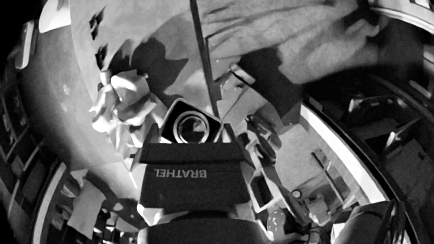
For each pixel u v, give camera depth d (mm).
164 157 115
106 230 2785
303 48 1011
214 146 136
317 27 894
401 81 1023
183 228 61
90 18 175
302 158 1847
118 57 279
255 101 1071
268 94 1235
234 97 1005
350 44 982
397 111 881
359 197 707
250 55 1014
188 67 344
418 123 554
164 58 316
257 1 757
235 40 930
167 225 62
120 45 262
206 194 98
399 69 1153
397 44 894
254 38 936
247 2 758
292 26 892
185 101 186
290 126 1486
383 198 493
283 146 1644
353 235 98
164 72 338
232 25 858
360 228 100
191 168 115
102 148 1250
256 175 679
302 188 2361
